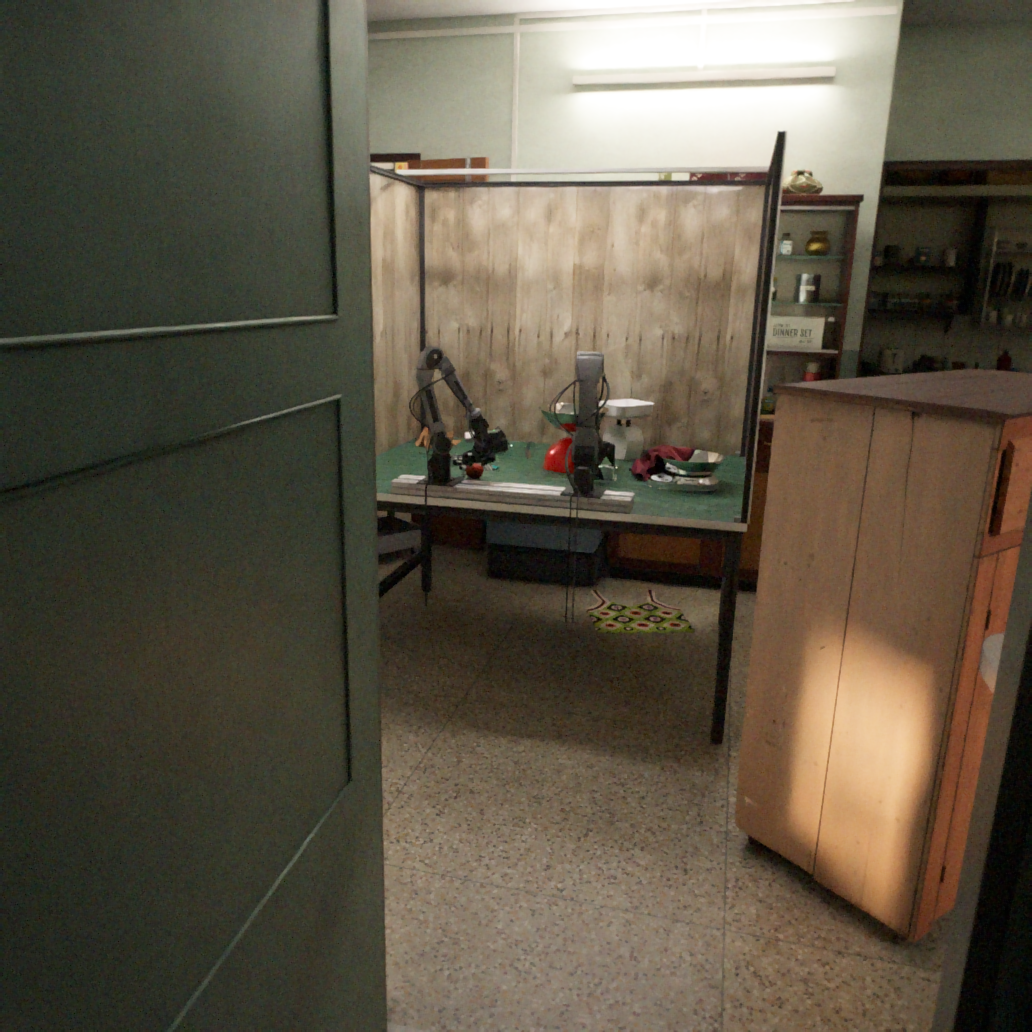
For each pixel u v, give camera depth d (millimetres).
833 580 1943
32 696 624
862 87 3894
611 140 4214
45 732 640
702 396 3609
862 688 1922
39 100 588
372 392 1317
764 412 4220
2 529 585
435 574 4364
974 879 1214
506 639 3585
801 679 2052
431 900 2062
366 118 1215
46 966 660
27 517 606
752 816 2237
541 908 2043
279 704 1015
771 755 2158
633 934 1967
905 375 2240
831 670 1981
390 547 4466
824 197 3752
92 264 650
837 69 3901
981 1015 1236
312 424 1044
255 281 887
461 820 2371
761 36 3943
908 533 1783
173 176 739
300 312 990
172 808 812
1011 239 6537
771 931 1986
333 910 1234
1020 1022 1216
